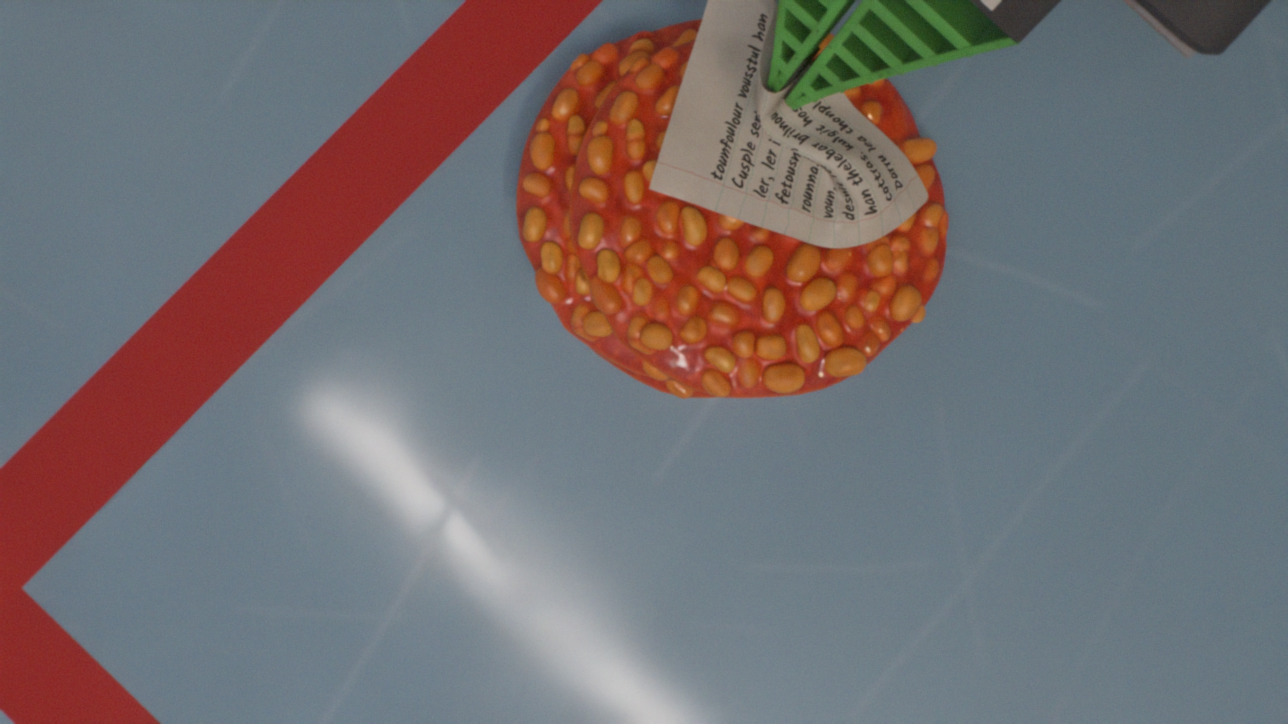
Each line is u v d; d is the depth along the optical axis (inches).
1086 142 15.33
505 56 15.23
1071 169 15.32
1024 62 15.36
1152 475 15.20
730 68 13.84
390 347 15.09
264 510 14.99
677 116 13.59
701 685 15.00
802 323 13.73
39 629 14.88
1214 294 15.29
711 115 13.66
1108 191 15.32
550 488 15.06
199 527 14.97
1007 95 15.34
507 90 15.22
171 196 15.11
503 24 15.25
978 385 15.20
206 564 14.95
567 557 15.03
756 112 13.78
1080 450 15.19
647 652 15.01
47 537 14.92
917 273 14.06
